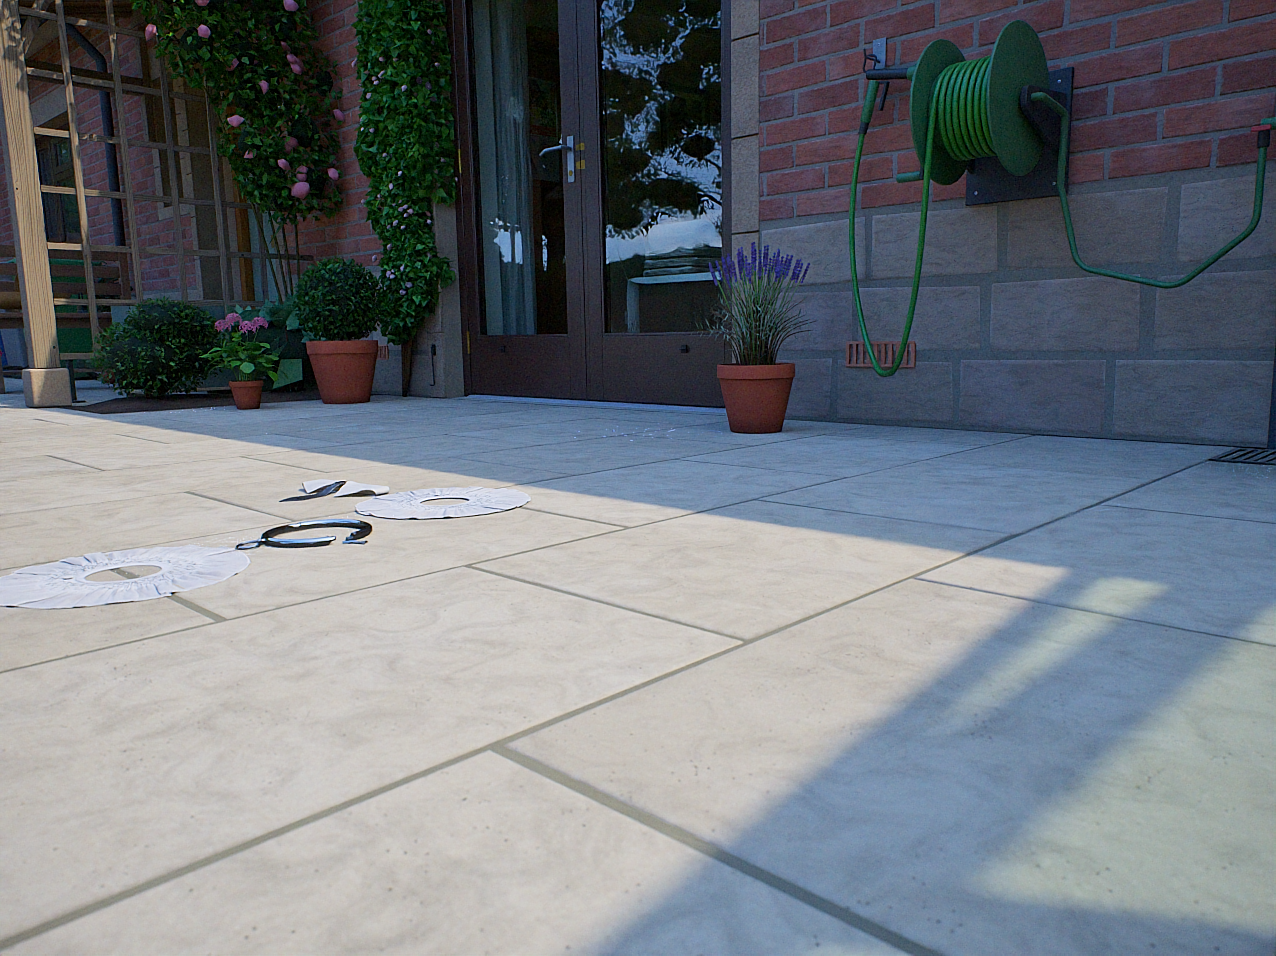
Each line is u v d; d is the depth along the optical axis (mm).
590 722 721
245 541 1388
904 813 577
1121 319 2321
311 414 3610
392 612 1016
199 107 5988
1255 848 535
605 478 1911
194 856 548
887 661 837
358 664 858
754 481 1831
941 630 918
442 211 4267
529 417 3304
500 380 4237
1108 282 2332
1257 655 840
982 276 2548
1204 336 2204
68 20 4164
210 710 760
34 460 2381
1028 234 2451
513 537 1379
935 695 758
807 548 1269
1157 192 2237
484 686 798
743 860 534
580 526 1448
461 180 4260
